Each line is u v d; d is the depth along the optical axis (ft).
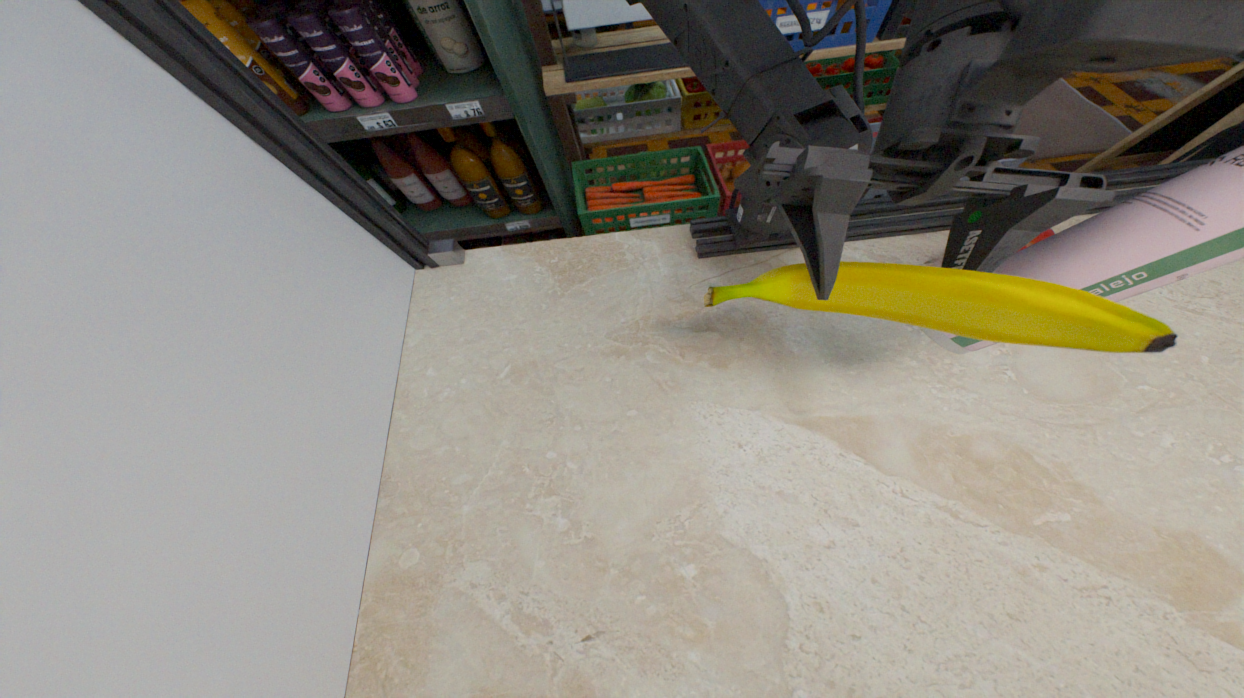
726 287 0.785
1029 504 0.951
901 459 1.023
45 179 0.566
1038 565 0.891
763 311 1.274
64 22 0.618
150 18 0.668
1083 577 0.874
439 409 1.200
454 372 1.258
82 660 0.517
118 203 0.643
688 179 3.813
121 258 0.634
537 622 0.916
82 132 0.615
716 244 1.344
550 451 1.109
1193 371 1.071
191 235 0.742
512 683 0.865
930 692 0.803
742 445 1.074
